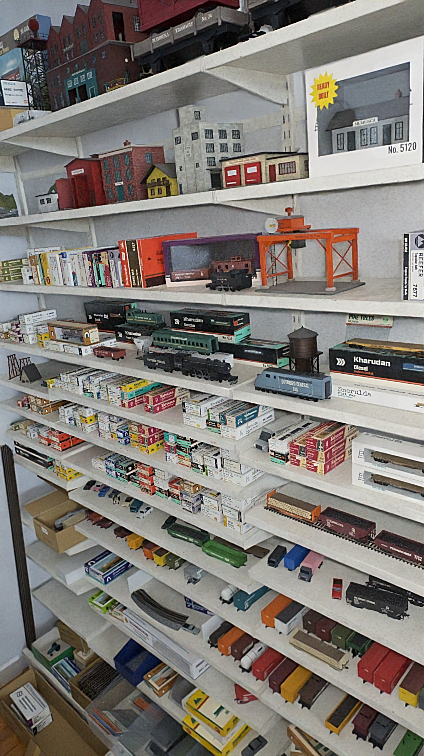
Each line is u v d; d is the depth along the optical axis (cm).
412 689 111.5
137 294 132.3
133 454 153.7
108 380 160.2
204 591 153.4
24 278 172.4
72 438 192.2
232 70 105.5
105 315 175.7
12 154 196.7
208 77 111.5
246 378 125.3
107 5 122.0
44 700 222.5
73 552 195.2
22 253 213.1
